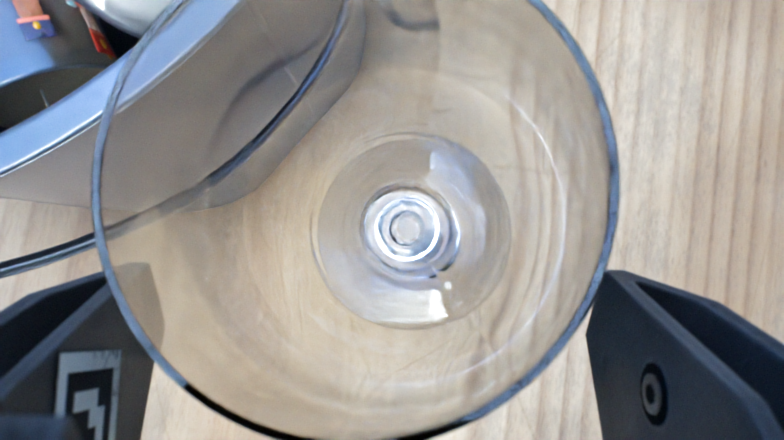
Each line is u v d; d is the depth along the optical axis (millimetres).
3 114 353
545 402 348
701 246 351
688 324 92
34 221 393
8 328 85
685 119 362
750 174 354
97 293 89
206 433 364
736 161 356
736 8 368
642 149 362
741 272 347
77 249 214
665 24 371
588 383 347
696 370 73
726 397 67
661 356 81
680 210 355
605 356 100
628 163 362
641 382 87
